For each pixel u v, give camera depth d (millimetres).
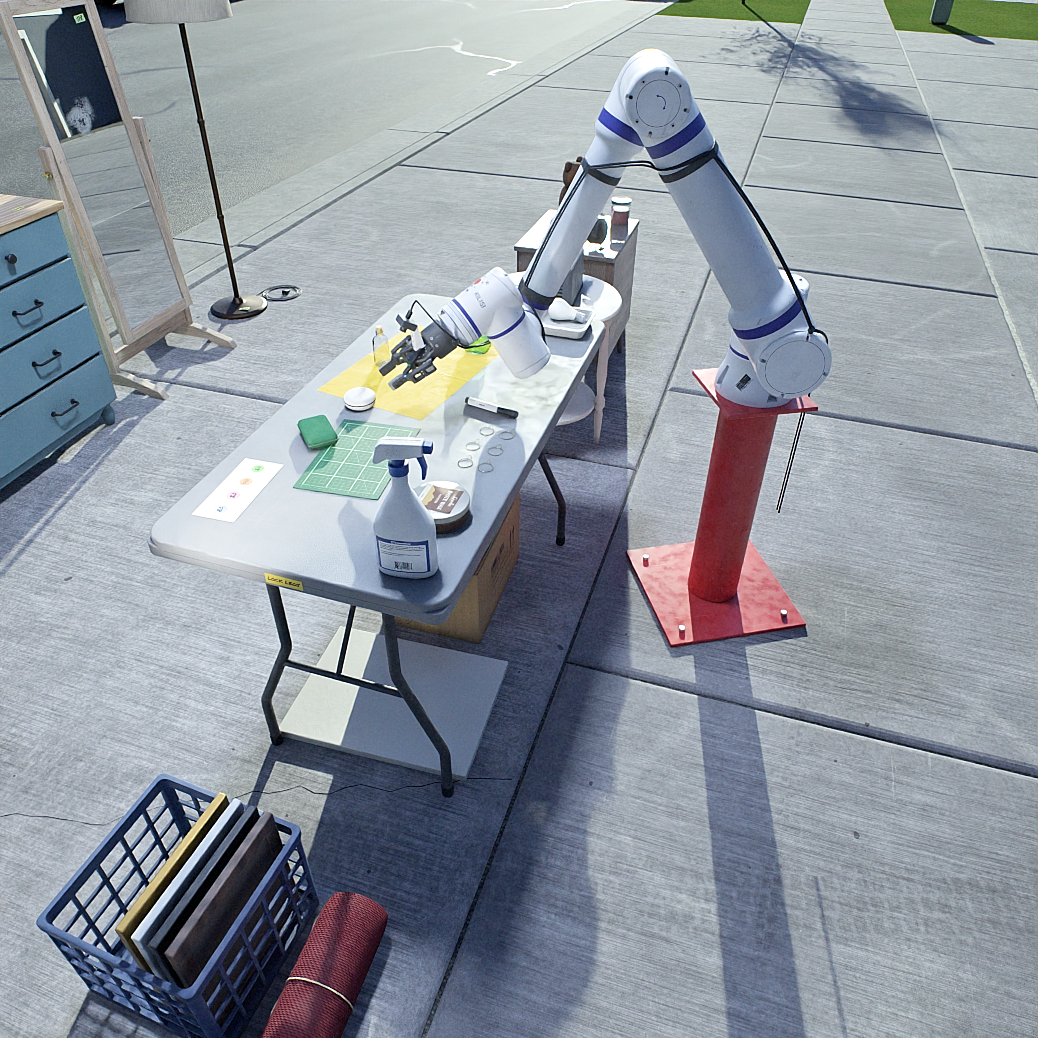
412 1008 1541
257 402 3345
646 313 4093
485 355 2086
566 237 1751
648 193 5726
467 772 1939
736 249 1598
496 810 1881
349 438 1763
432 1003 1557
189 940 1311
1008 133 7490
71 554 2575
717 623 2353
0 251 2525
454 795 1910
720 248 1602
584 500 2837
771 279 1645
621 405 3361
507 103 8105
